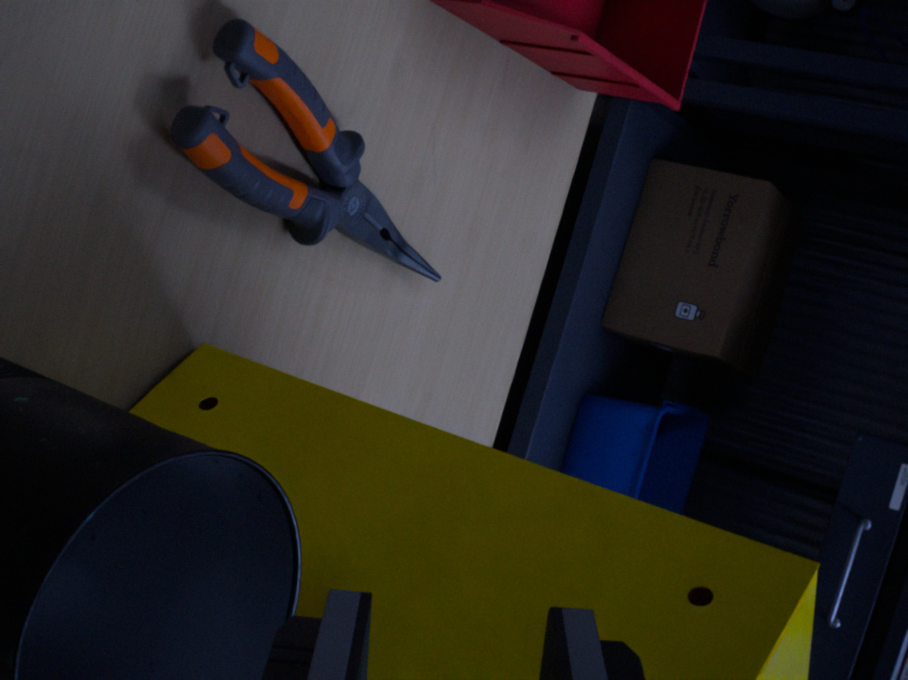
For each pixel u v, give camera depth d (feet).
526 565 1.457
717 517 8.553
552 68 2.511
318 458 1.652
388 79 2.131
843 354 8.288
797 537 8.254
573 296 7.145
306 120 1.872
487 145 2.440
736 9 8.115
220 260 1.899
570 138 2.707
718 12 7.883
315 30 1.946
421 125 2.244
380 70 2.107
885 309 8.202
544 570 1.447
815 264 8.497
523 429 7.172
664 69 2.572
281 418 1.725
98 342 1.730
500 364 2.693
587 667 0.567
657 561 1.430
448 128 2.316
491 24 2.236
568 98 2.658
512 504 1.535
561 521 1.501
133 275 1.756
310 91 1.851
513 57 2.440
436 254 2.386
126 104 1.666
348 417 1.705
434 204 2.339
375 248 2.159
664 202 7.451
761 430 8.515
